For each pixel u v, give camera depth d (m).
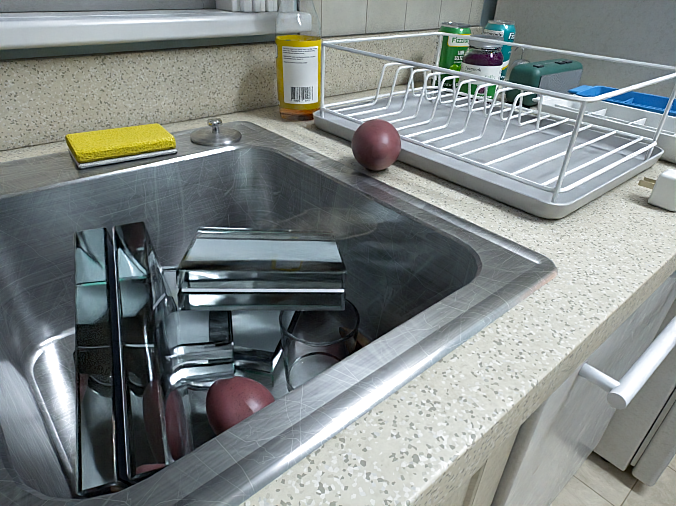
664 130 0.665
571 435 0.789
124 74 0.622
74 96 0.595
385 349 0.299
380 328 0.543
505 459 0.584
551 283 0.374
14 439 0.261
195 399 0.479
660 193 0.498
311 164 0.568
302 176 0.579
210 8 0.727
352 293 0.566
